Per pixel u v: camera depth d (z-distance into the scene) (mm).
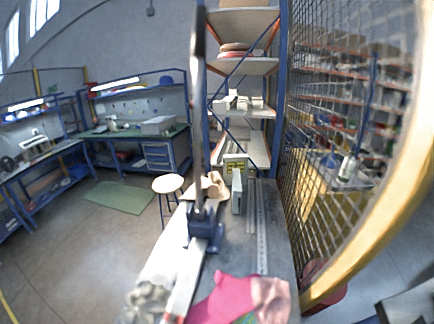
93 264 975
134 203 1806
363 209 654
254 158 1149
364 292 706
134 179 2340
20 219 912
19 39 1882
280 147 1212
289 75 939
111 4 1643
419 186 130
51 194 1554
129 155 2575
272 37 987
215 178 884
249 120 2294
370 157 1742
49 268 773
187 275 387
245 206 741
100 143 2933
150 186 2176
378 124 1671
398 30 1156
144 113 2508
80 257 998
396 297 184
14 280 461
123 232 1374
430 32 69
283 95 770
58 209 1505
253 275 422
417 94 129
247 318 294
